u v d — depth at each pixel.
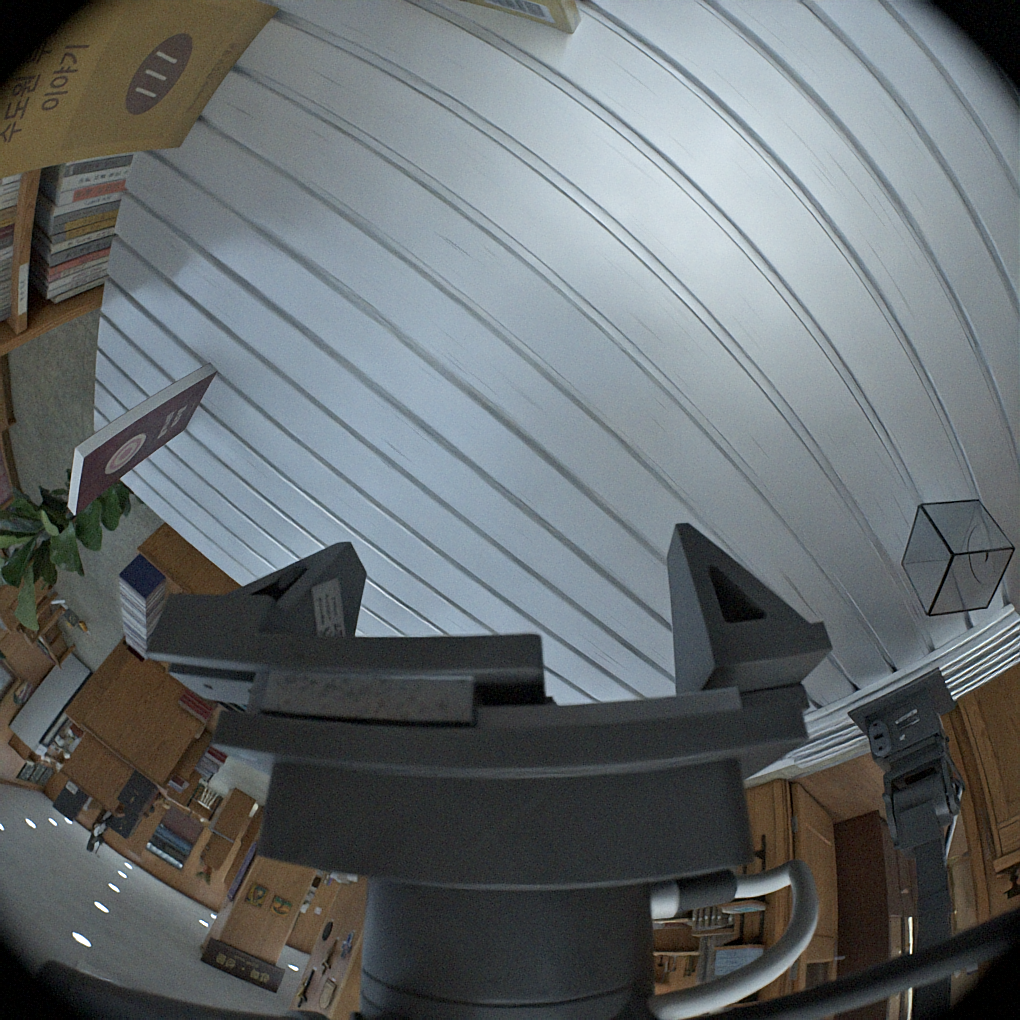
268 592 0.109
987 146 0.147
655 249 0.289
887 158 0.194
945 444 0.297
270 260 0.354
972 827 0.976
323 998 1.983
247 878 4.404
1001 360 0.237
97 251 0.505
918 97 0.153
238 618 0.086
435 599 0.570
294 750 0.067
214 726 2.556
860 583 0.404
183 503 0.600
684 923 3.339
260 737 0.069
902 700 0.439
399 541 0.524
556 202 0.286
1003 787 0.799
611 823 0.060
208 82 0.237
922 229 0.213
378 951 0.054
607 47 0.207
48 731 4.222
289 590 0.105
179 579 1.471
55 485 2.131
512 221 0.301
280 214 0.326
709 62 0.196
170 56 0.178
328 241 0.336
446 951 0.050
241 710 2.032
